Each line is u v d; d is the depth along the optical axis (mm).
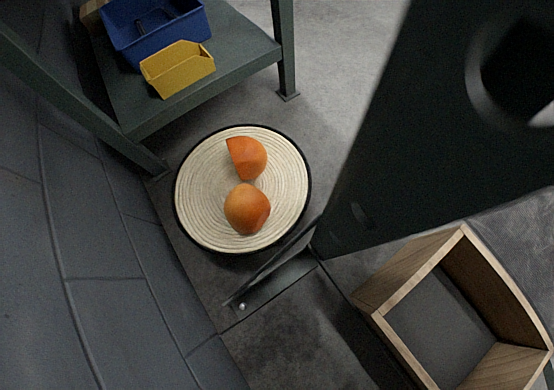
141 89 622
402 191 97
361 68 909
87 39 1111
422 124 66
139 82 634
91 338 266
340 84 882
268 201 598
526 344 398
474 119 50
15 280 209
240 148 576
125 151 611
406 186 93
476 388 419
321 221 286
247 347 591
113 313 331
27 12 504
